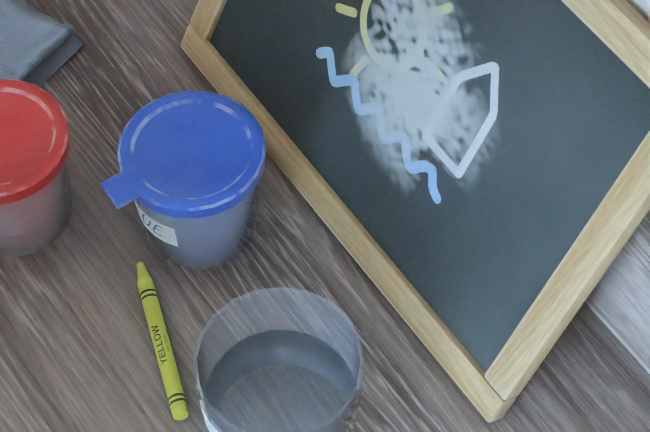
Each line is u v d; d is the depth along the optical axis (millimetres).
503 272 786
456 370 817
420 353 836
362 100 840
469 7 772
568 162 744
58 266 867
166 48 949
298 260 868
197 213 804
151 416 817
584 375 828
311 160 878
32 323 848
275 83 889
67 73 939
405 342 840
